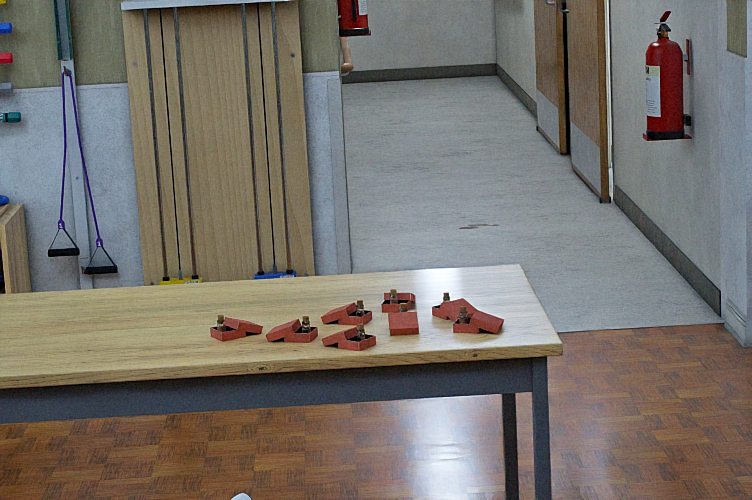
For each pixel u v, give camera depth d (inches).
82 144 250.24
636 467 201.91
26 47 247.47
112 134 250.11
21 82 248.44
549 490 147.42
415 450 211.78
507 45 542.42
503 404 172.85
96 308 163.39
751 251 245.19
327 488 200.36
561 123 413.86
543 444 146.57
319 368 143.29
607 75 391.40
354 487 200.22
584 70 369.33
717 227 263.96
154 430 224.73
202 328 154.15
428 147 438.07
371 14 572.78
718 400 224.88
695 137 275.88
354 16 322.89
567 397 229.43
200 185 250.52
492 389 145.72
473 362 145.18
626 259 305.79
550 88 425.70
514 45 523.05
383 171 406.95
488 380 145.55
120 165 251.06
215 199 251.01
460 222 344.66
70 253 249.98
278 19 246.12
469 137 450.56
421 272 170.98
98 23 247.15
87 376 142.72
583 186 375.51
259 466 209.00
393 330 148.21
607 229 331.11
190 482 204.72
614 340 255.19
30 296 169.54
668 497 192.01
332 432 220.20
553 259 308.71
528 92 494.61
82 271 250.59
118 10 246.88
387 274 170.89
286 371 143.27
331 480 202.91
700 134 272.09
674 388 230.88
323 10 247.93
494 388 145.71
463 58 576.82
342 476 204.06
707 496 191.69
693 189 279.65
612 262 304.09
